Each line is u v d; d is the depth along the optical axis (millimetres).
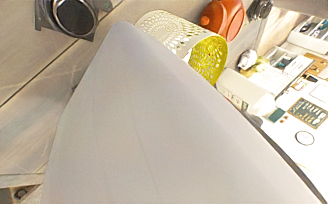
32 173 226
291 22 3057
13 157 187
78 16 111
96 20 127
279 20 2579
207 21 209
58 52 145
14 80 137
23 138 179
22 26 118
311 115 2862
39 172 232
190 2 204
